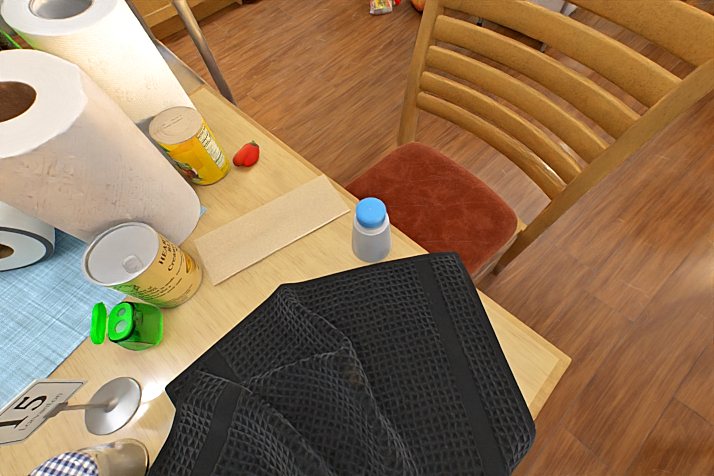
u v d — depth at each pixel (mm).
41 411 340
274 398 397
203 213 542
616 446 977
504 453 366
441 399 395
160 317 455
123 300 482
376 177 856
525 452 379
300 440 361
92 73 435
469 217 784
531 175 741
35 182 336
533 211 1324
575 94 603
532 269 1215
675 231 1258
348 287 465
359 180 864
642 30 510
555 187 696
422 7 1906
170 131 488
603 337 1103
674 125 1475
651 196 1328
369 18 1960
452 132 1536
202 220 536
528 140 707
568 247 1248
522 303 1161
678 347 1085
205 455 380
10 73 358
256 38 1927
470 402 393
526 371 411
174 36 1959
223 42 1922
